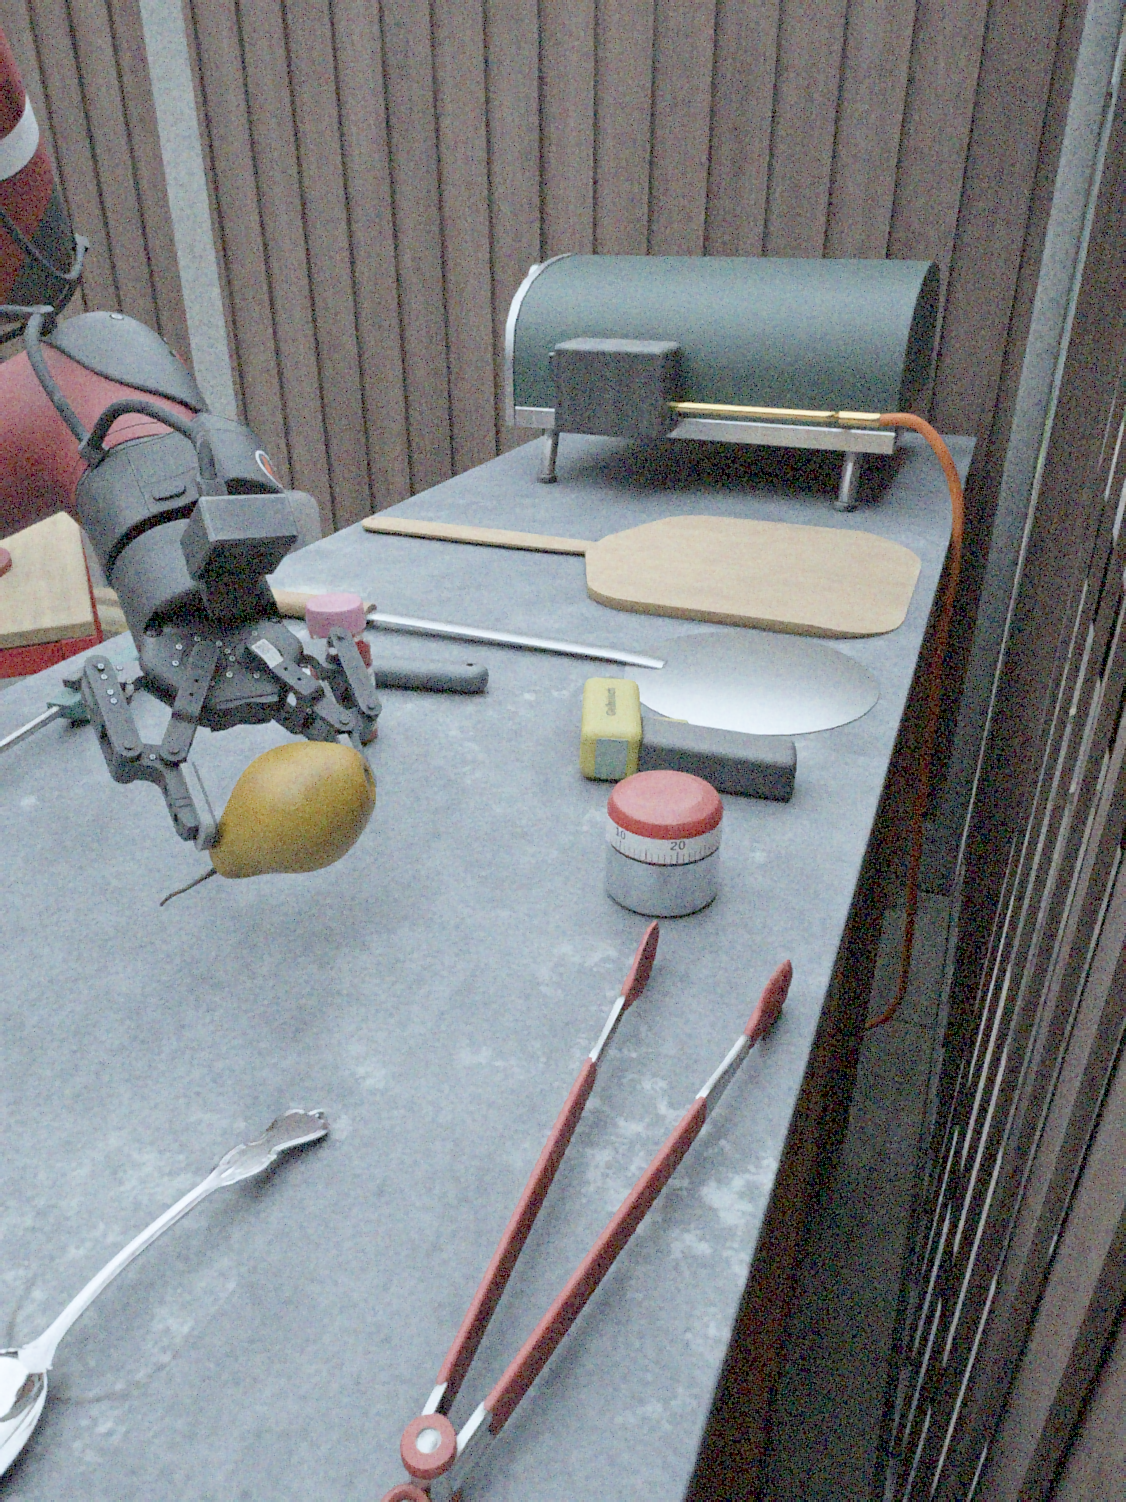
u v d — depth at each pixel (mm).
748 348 1237
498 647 890
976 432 1710
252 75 1926
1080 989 1829
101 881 583
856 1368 1237
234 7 1877
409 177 1894
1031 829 787
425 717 769
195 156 2028
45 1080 450
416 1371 337
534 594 1010
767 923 547
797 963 519
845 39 1557
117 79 2025
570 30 1689
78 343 573
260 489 553
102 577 1747
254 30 1887
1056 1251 449
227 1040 472
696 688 809
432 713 775
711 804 541
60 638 961
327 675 561
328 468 2224
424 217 1911
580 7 1667
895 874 2004
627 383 1224
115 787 678
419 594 1012
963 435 1722
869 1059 1688
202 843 473
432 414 2075
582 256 1454
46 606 999
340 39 1838
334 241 1998
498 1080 450
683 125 1685
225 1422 322
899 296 1198
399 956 525
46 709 784
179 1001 495
